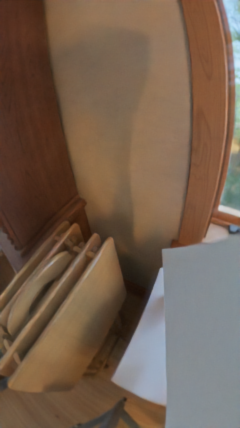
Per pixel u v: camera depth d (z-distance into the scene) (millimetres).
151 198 494
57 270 373
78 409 409
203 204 376
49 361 236
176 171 392
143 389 181
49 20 243
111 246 428
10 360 178
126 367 226
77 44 293
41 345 218
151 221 550
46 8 202
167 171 409
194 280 94
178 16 143
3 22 120
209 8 82
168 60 233
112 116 402
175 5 123
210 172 319
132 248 711
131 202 554
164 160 395
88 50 297
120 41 249
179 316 127
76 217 667
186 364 80
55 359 255
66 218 584
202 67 193
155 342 258
